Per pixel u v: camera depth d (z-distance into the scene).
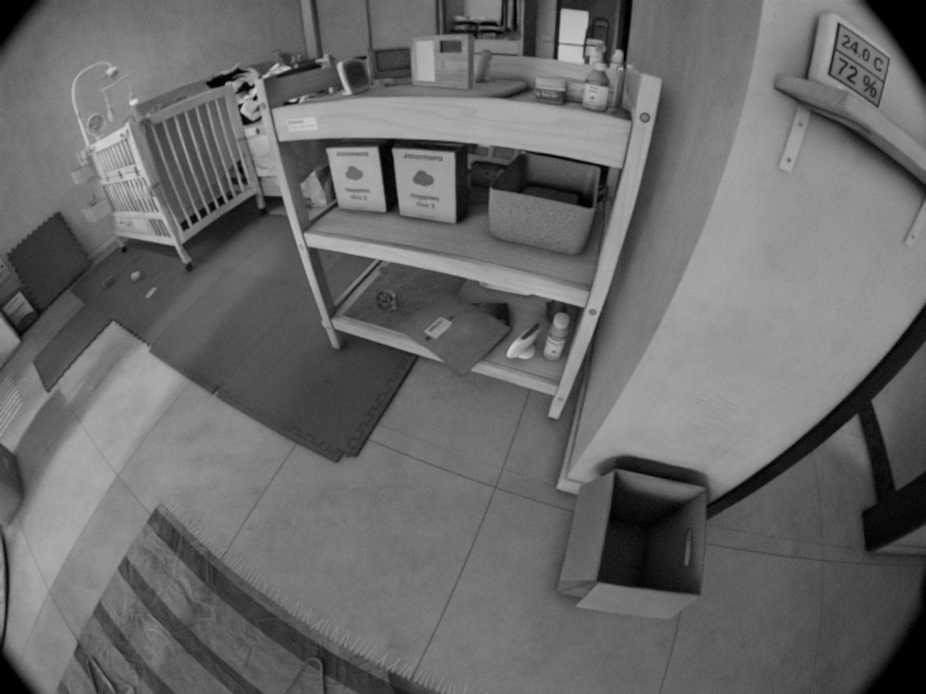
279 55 2.932
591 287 0.696
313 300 1.451
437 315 1.107
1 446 0.735
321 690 0.534
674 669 0.521
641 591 0.473
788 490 0.787
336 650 0.614
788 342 0.351
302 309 1.414
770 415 0.444
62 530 0.680
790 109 0.185
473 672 0.588
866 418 0.856
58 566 0.585
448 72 0.623
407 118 0.561
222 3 2.013
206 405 1.097
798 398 0.395
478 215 0.909
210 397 1.121
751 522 0.749
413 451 0.995
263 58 2.888
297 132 0.654
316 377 1.170
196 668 0.513
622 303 0.791
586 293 0.691
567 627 0.648
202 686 0.482
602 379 0.799
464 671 0.590
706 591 0.646
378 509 0.876
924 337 0.194
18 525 0.620
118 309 1.515
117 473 0.879
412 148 0.752
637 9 1.320
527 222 0.746
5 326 1.218
